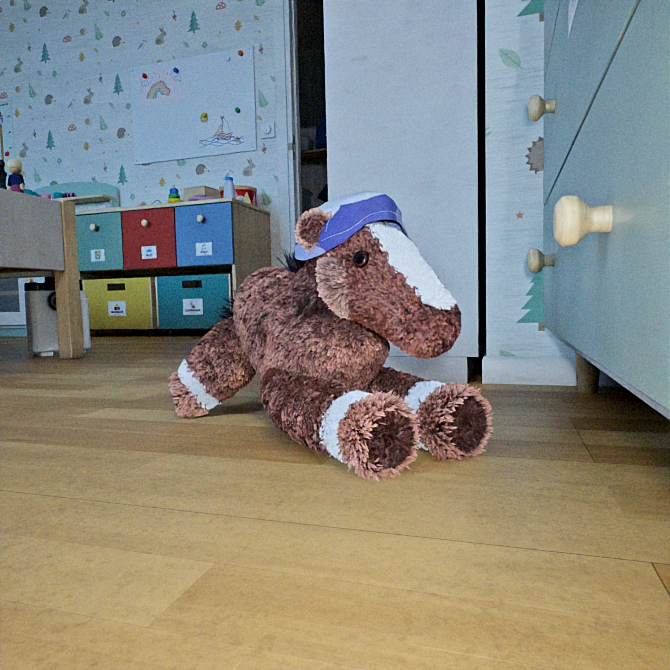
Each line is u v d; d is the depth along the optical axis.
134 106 3.122
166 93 3.052
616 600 0.271
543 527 0.359
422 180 0.970
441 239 0.968
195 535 0.359
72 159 3.297
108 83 3.178
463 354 0.971
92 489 0.455
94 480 0.478
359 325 0.572
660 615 0.257
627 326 0.295
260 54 2.876
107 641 0.247
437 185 0.963
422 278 0.479
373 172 0.996
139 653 0.238
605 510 0.385
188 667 0.228
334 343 0.561
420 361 0.997
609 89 0.343
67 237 1.607
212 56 2.949
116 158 3.200
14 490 0.457
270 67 2.864
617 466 0.483
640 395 0.332
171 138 3.064
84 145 3.262
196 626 0.257
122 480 0.477
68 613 0.271
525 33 0.915
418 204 0.975
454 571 0.303
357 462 0.457
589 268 0.423
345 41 0.994
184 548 0.340
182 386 0.721
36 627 0.259
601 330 0.372
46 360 1.606
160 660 0.233
